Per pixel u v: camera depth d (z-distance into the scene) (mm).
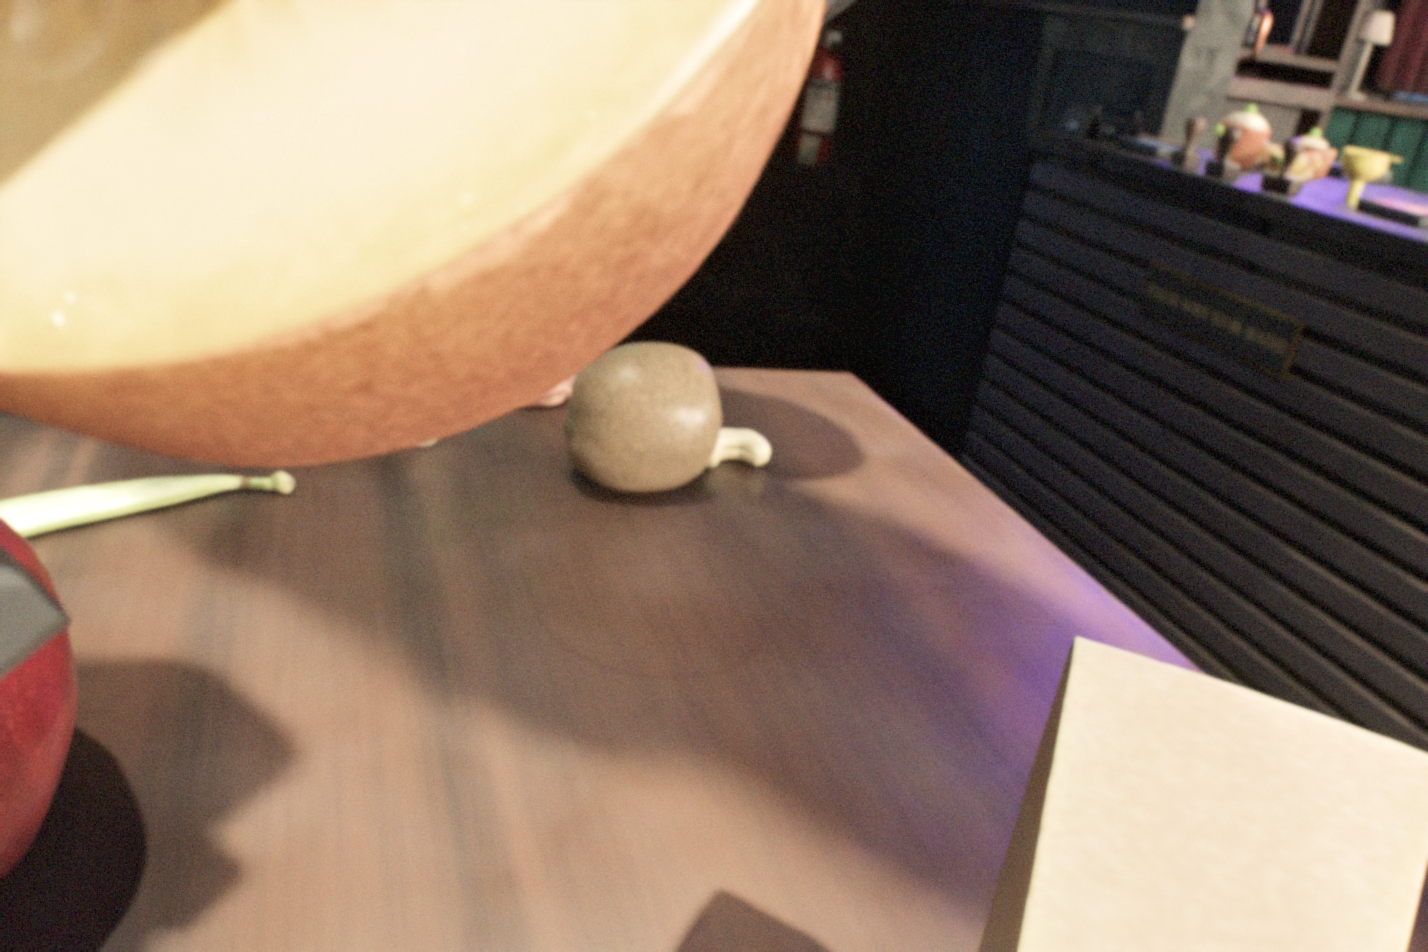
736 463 404
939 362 3005
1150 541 1757
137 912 189
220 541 303
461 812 222
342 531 318
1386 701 1385
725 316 3528
